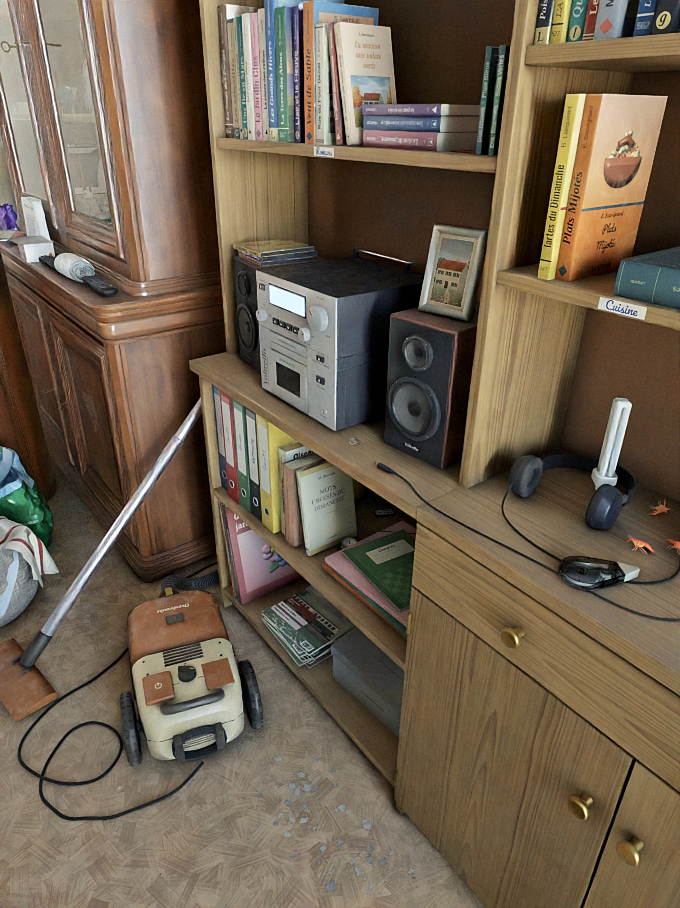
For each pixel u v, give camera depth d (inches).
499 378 38.34
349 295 43.56
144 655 59.88
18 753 58.86
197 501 80.68
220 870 50.17
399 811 54.19
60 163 76.02
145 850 51.48
